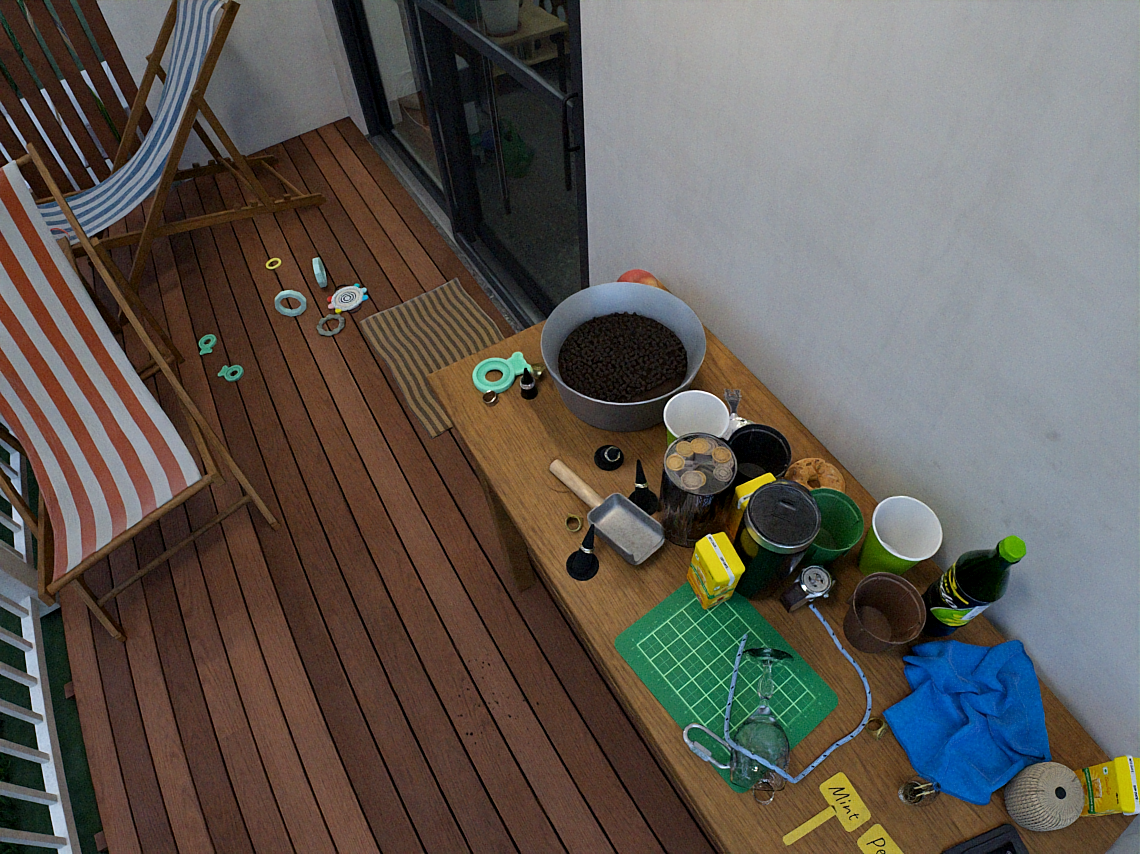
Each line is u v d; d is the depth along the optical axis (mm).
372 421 2133
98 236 2657
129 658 1694
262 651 1722
